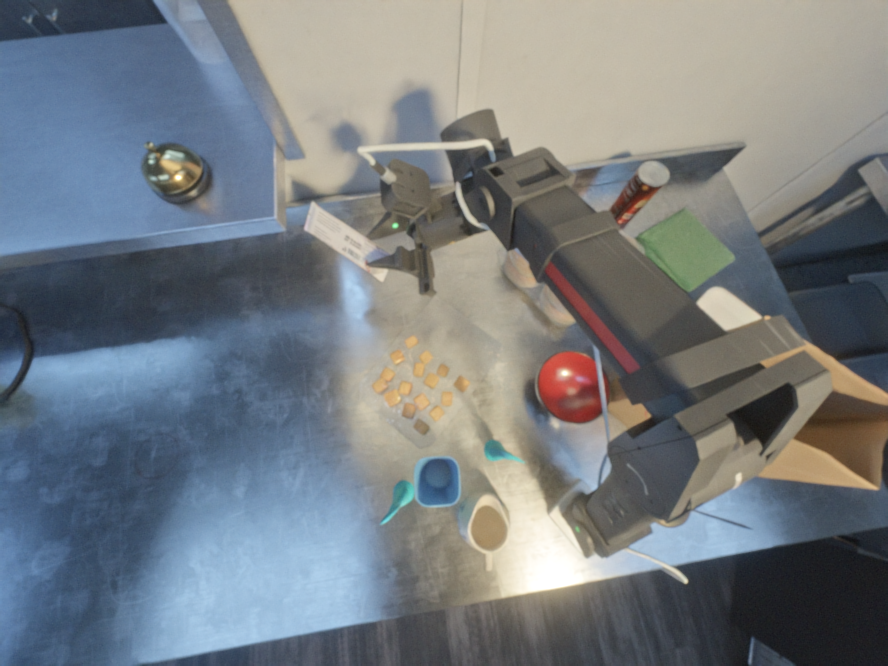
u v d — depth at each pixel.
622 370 0.226
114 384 0.611
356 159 0.593
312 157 0.574
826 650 0.946
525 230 0.275
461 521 0.493
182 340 0.635
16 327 0.645
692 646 1.213
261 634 0.498
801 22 0.484
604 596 1.260
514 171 0.286
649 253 0.679
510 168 0.288
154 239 0.485
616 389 0.573
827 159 0.805
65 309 0.655
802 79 0.578
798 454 0.333
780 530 0.535
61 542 0.535
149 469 0.567
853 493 0.550
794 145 0.743
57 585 0.518
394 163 0.333
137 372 0.617
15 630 0.501
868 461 0.316
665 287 0.216
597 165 0.680
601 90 0.538
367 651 1.213
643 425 0.222
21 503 0.552
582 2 0.417
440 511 0.546
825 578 1.009
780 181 0.872
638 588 1.267
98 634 0.499
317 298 0.660
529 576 0.518
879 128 0.733
